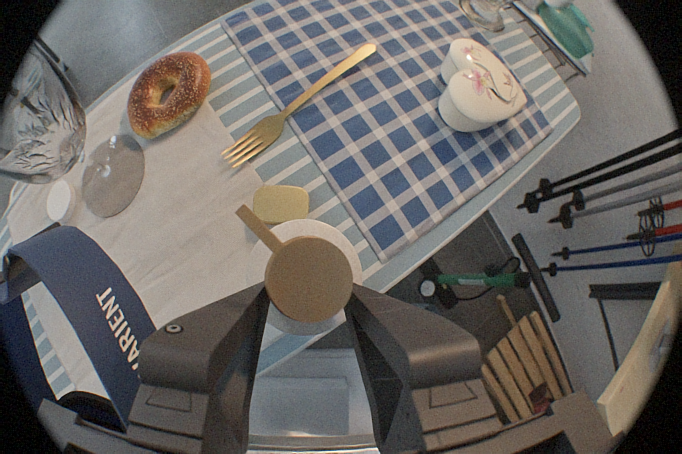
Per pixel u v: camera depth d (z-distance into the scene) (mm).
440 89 337
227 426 73
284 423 814
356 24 338
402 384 101
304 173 308
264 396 820
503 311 1176
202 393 63
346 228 305
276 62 319
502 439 53
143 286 274
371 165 314
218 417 67
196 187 294
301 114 314
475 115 283
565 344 1083
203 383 63
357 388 949
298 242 91
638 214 482
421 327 84
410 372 68
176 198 290
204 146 300
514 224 1078
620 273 656
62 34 1137
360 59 317
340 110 319
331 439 399
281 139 310
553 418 55
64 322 253
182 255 284
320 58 325
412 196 314
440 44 348
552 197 664
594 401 974
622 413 315
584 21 313
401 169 317
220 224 292
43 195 268
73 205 270
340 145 313
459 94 281
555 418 55
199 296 280
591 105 523
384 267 304
